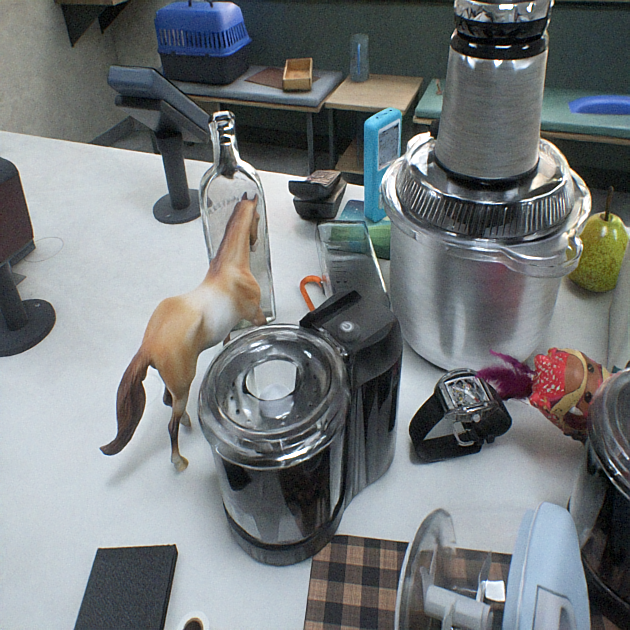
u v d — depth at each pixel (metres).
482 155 0.477
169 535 0.453
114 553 0.433
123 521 0.466
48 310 0.681
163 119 0.763
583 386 0.422
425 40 2.818
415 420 0.483
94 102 3.501
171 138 0.798
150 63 3.545
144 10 3.377
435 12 2.736
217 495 0.478
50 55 3.134
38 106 3.108
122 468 0.507
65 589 0.425
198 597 0.414
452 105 0.484
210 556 0.437
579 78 2.612
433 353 0.555
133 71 0.711
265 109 3.398
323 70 2.982
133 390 0.445
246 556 0.435
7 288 0.631
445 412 0.457
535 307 0.510
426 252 0.503
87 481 0.498
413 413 0.531
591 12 2.469
